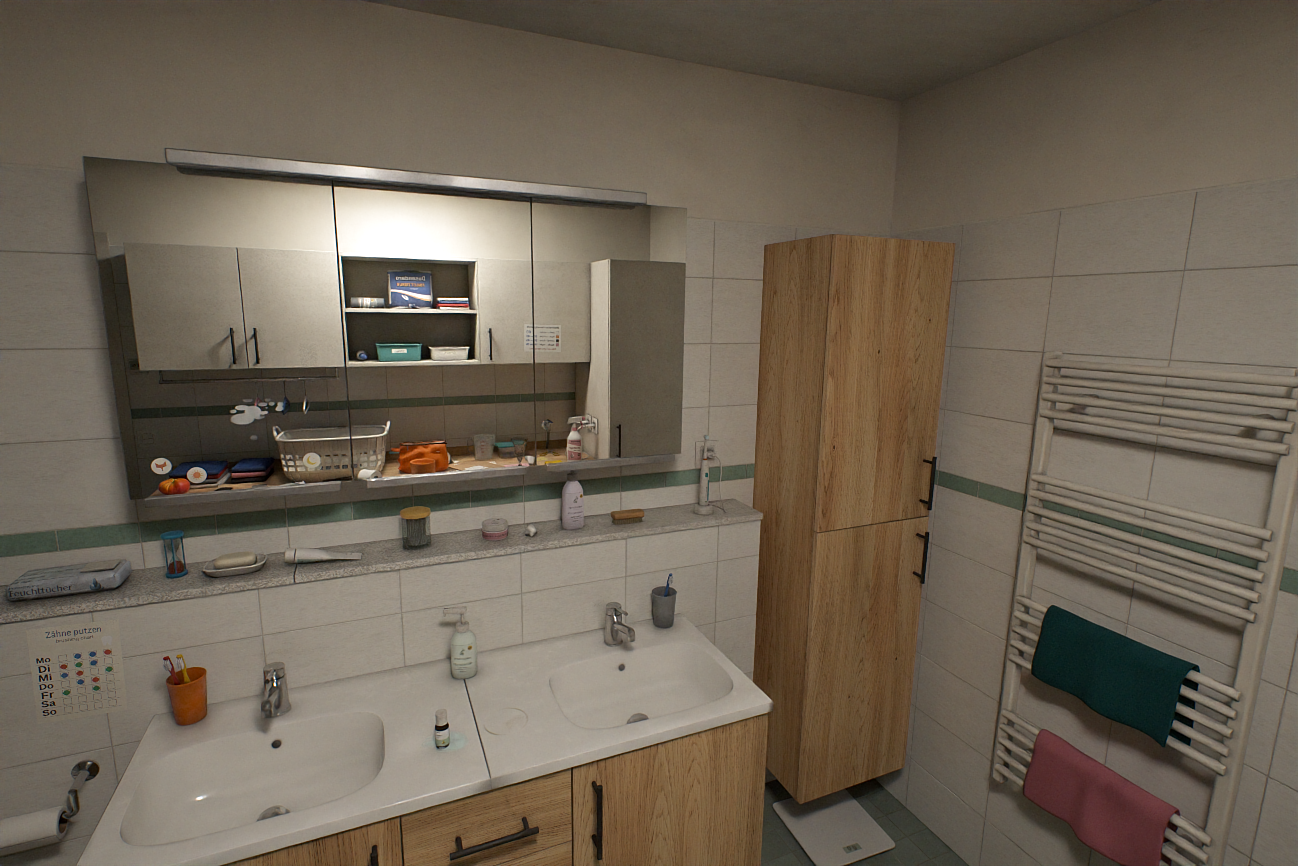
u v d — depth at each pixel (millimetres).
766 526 2084
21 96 1275
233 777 1341
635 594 1836
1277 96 1260
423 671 1578
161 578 1433
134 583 1406
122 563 1412
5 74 1261
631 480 1957
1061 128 1647
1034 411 1754
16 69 1266
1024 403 1780
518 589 1690
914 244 1806
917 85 1971
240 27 1395
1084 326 1619
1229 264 1341
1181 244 1417
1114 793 1515
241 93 1416
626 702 1668
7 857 1337
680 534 1862
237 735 1340
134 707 1383
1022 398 1784
